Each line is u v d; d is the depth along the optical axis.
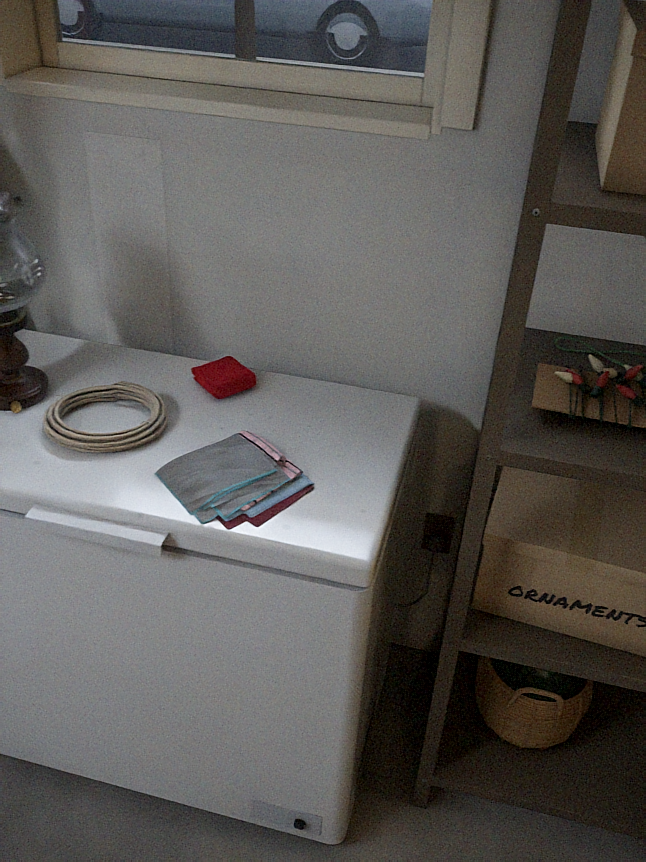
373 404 1.664
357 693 1.481
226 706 1.580
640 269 1.551
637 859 1.801
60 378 1.694
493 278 1.633
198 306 1.840
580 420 1.391
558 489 1.625
